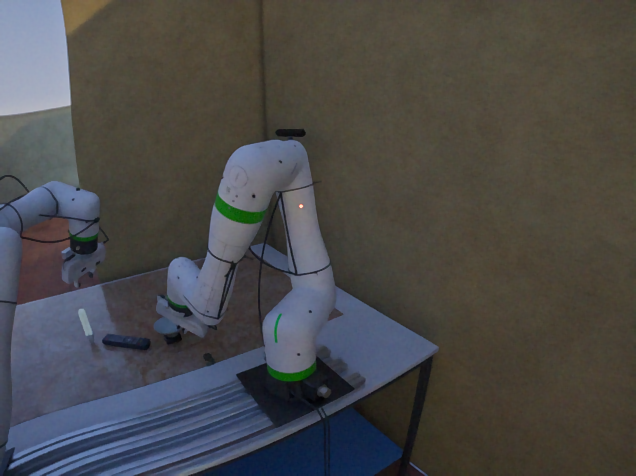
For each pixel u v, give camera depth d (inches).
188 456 28.70
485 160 39.00
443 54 39.56
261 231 87.87
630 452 29.17
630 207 25.70
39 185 245.60
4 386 19.95
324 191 67.73
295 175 35.42
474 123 38.94
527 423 38.80
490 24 32.84
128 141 64.88
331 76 58.35
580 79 26.78
